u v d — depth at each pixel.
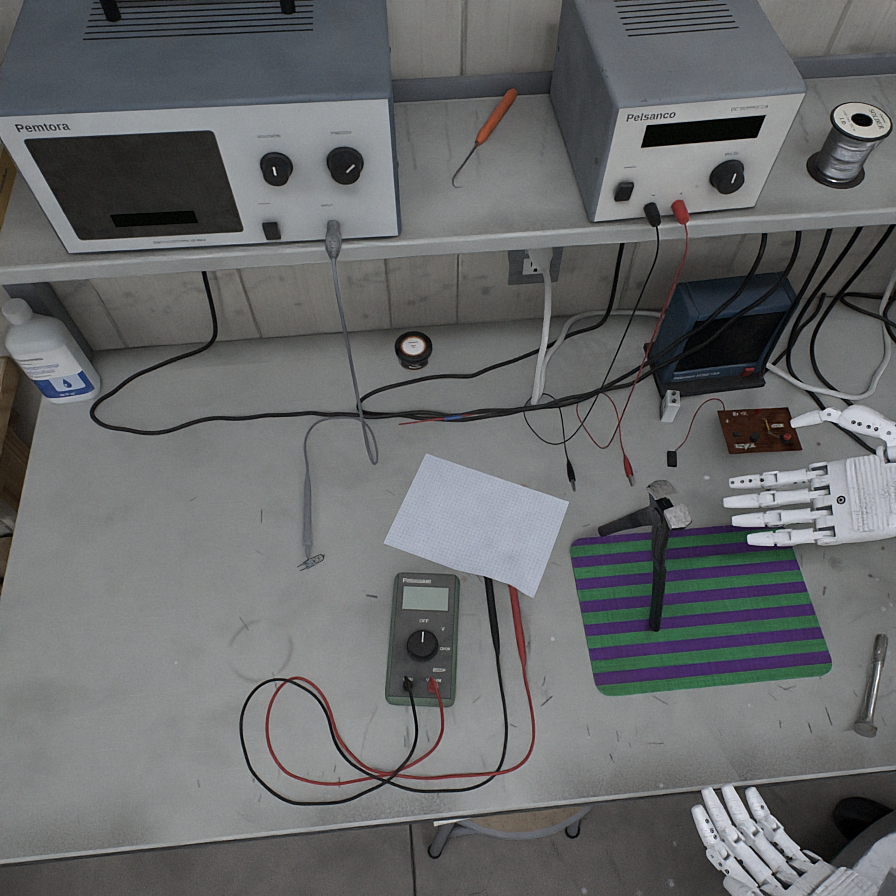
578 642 0.939
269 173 0.604
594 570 0.982
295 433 1.088
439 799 0.850
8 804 0.846
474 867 1.520
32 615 0.954
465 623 0.950
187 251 0.692
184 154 0.600
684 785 0.858
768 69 0.618
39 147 0.585
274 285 1.083
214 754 0.873
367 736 0.883
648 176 0.663
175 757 0.871
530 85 0.800
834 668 0.924
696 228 0.718
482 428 1.094
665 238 0.726
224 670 0.920
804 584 0.973
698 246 1.097
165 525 1.016
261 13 0.620
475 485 1.047
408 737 0.882
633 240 0.724
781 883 0.605
